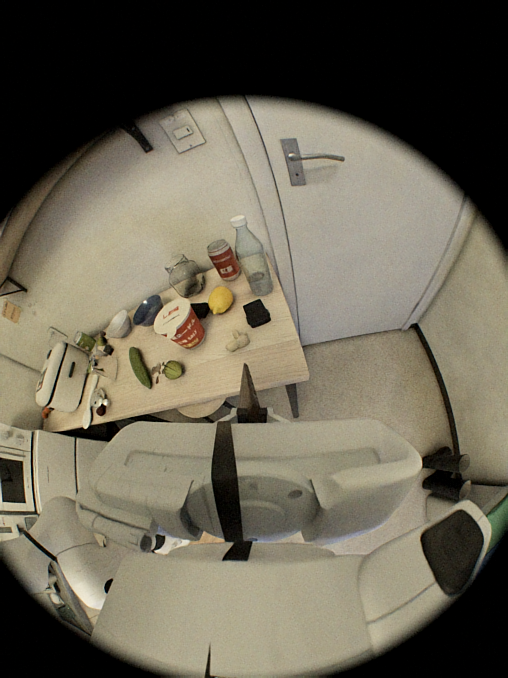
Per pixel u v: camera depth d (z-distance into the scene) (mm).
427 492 607
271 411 160
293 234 425
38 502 373
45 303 395
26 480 377
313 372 1054
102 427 1358
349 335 1017
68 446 658
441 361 689
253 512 65
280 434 108
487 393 337
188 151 147
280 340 372
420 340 861
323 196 283
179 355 446
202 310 450
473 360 416
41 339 553
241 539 70
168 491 65
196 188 257
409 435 760
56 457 564
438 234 248
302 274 589
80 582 94
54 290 372
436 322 648
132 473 73
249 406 152
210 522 73
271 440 103
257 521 67
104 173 120
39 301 368
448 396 662
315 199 297
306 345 1116
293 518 70
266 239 443
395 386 865
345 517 59
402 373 866
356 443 92
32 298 333
